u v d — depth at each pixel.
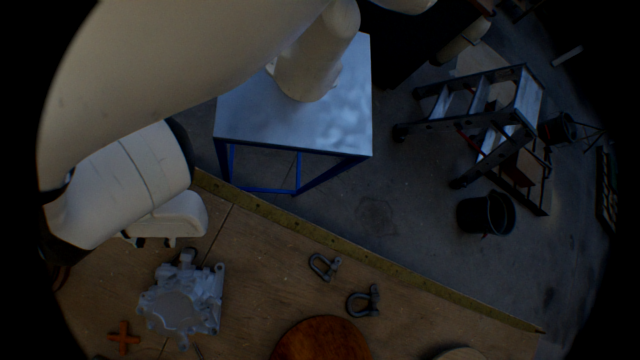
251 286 0.549
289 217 0.599
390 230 1.715
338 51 0.467
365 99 0.679
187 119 1.392
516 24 2.767
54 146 0.078
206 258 0.528
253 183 1.463
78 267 0.440
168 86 0.080
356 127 0.657
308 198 1.558
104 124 0.083
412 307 0.673
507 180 2.037
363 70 0.692
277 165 1.525
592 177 2.896
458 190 1.973
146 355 0.458
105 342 0.434
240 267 0.548
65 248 0.168
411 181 1.833
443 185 1.928
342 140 0.637
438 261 1.810
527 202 2.170
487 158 1.548
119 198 0.200
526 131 1.220
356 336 0.545
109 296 0.453
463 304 0.731
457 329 0.713
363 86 0.683
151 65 0.069
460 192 1.977
